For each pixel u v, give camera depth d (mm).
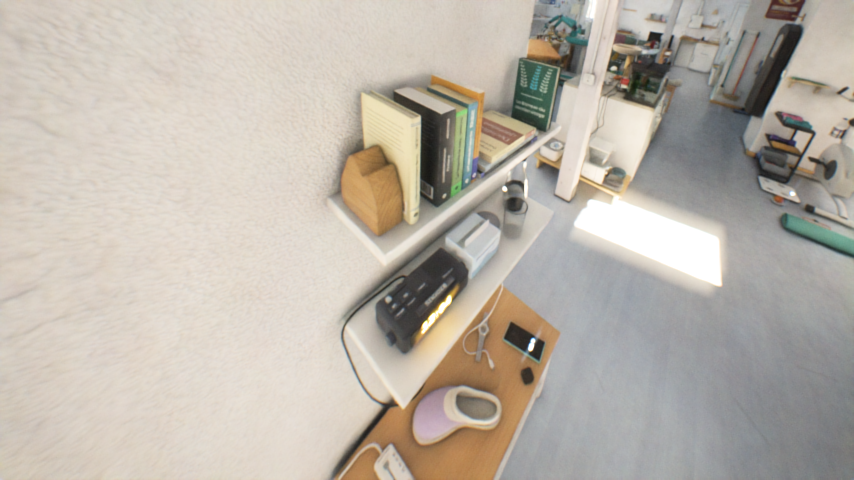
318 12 404
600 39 1931
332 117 466
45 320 285
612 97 2607
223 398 455
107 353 329
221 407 456
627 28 9669
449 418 802
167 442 408
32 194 258
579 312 1557
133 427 370
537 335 1078
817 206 2770
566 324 1492
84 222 287
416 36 555
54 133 258
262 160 401
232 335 438
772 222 2464
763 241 2236
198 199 356
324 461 706
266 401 521
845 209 2595
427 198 518
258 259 436
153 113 304
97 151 281
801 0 4640
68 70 255
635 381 1301
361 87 492
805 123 3011
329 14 416
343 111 478
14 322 271
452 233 761
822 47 3060
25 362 283
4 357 272
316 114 443
